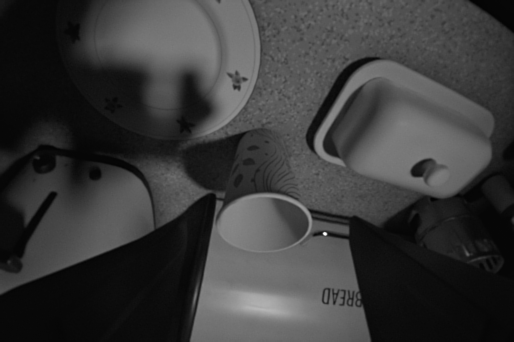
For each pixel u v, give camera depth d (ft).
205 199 1.188
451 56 0.732
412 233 1.342
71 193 0.854
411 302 0.203
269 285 1.020
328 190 1.132
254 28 0.664
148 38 0.708
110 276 0.193
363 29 0.701
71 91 0.840
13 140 0.980
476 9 0.632
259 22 0.700
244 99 0.800
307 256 1.099
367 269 0.289
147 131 0.886
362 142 0.751
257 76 0.750
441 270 0.186
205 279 0.974
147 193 1.079
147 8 0.656
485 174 1.051
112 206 0.882
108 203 0.879
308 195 1.156
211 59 0.748
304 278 1.059
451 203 1.058
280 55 0.759
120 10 0.657
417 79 0.740
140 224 1.017
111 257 0.223
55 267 0.679
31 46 0.732
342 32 0.709
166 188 1.145
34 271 0.654
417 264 0.202
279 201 0.896
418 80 0.743
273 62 0.773
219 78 0.773
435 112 0.713
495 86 0.783
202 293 0.965
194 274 0.962
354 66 0.773
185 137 0.899
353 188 1.121
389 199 1.164
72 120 0.917
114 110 0.835
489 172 1.042
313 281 1.064
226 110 0.828
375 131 0.713
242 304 0.988
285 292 1.026
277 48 0.746
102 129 0.943
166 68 0.767
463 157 0.739
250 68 0.737
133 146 0.994
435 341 0.168
